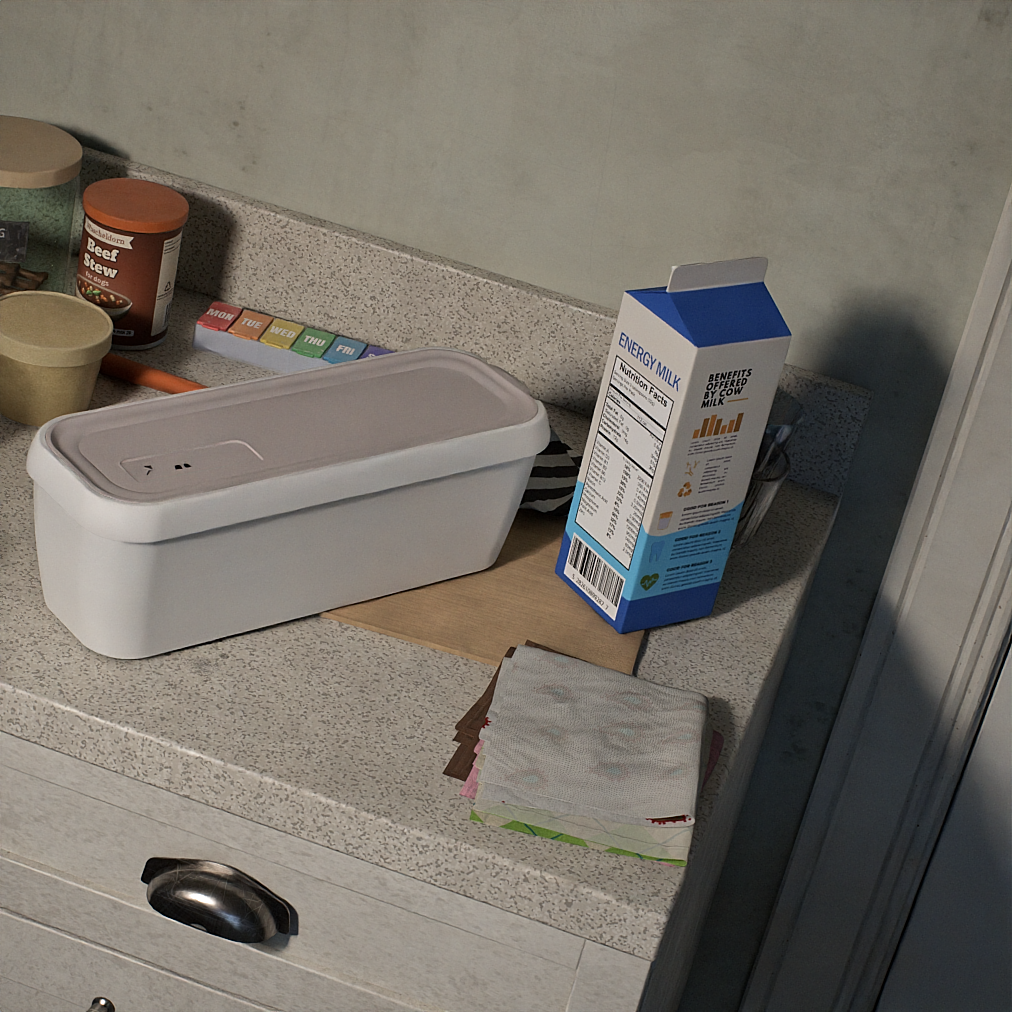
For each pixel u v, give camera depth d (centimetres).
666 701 160.0
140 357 190.0
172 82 196.0
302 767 149.0
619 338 163.3
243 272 199.5
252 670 156.8
